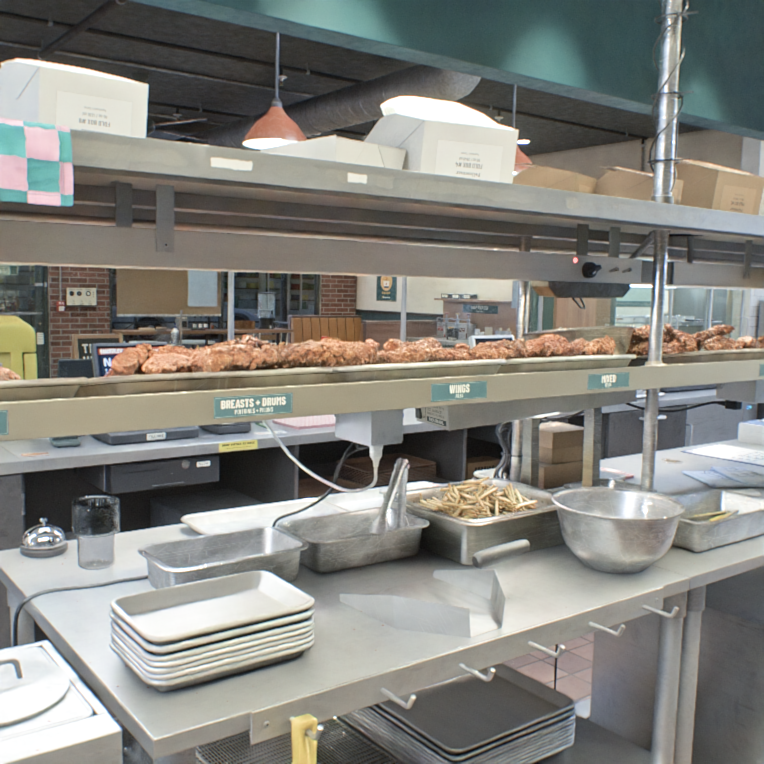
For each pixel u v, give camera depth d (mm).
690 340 1890
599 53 2615
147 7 4730
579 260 1660
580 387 1436
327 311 12194
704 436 5194
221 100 7100
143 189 1388
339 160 1480
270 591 1247
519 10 2404
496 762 1547
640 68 2734
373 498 2056
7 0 4648
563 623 1343
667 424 4871
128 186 1281
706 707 2089
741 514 1743
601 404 1696
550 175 1851
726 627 2037
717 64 2974
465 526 1562
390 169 1167
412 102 1682
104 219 1448
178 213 1530
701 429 5168
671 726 1617
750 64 3092
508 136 1614
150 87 6676
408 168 1590
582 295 1642
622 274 1741
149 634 1043
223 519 1830
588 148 8965
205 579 1366
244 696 1061
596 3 2586
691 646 1636
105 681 1091
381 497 2069
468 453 4992
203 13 1942
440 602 1394
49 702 1020
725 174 2078
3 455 2880
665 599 1594
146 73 6230
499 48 2374
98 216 1447
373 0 2116
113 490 3002
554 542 1708
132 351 1314
